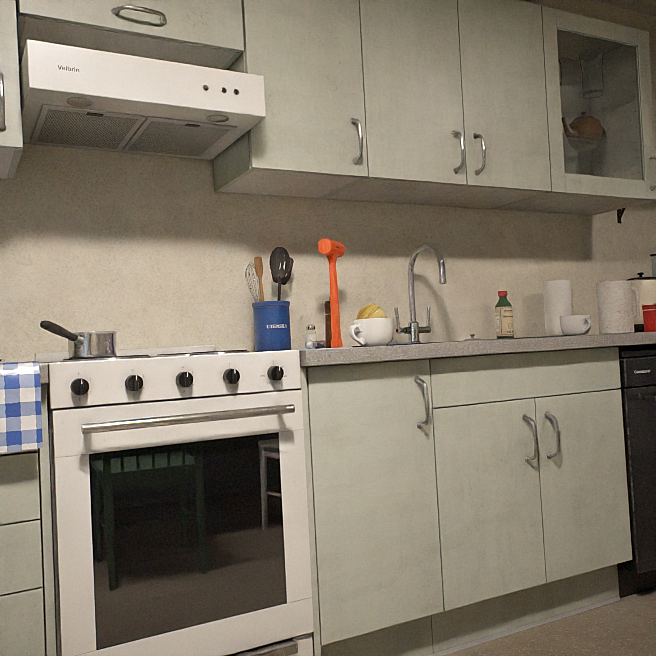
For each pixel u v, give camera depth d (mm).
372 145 2238
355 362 1835
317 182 2263
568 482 2231
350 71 2211
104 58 1723
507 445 2119
